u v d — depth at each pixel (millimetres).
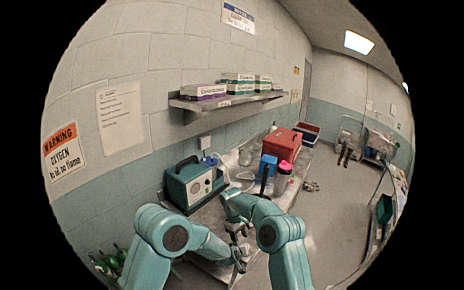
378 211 1285
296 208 2021
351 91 3210
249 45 1169
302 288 181
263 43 1334
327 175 2743
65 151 353
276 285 221
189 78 833
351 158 3401
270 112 1898
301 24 2056
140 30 484
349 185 2387
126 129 620
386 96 2336
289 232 287
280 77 1887
